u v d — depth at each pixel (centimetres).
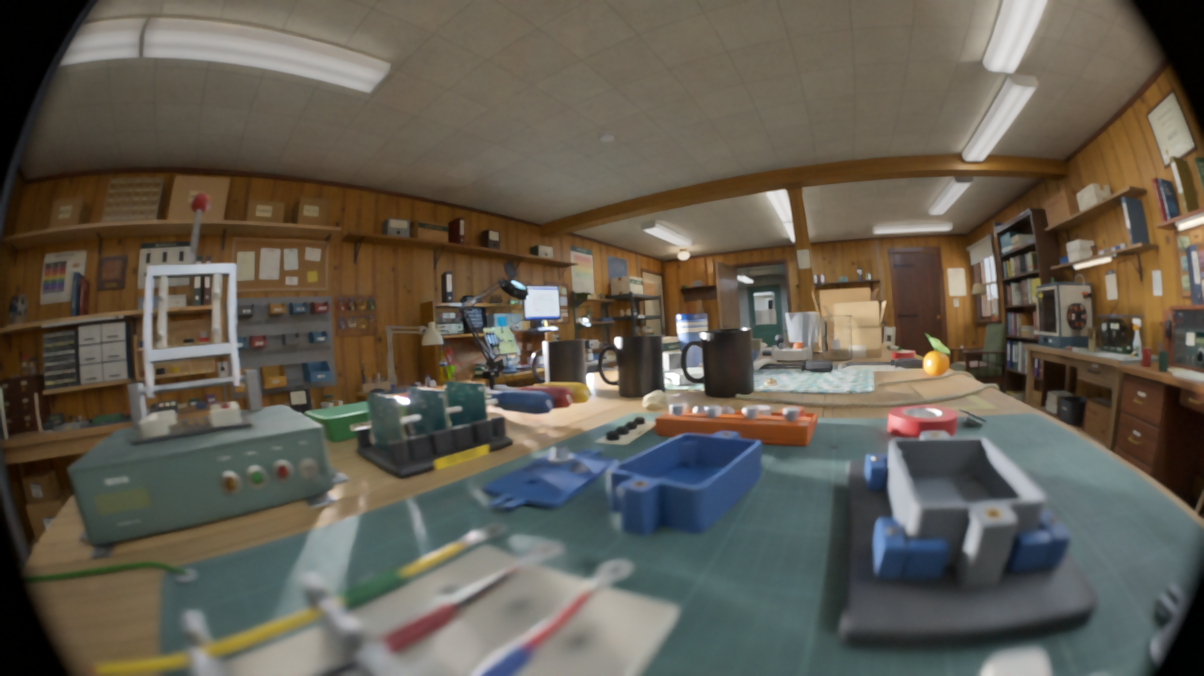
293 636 7.9
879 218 391.0
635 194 339.8
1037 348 174.1
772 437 31.1
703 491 18.1
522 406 43.6
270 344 185.6
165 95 57.9
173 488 12.5
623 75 158.6
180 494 12.9
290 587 11.4
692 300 671.0
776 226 459.1
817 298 556.2
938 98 133.5
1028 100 93.6
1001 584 7.0
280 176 179.5
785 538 16.3
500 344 293.6
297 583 11.9
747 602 12.1
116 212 71.9
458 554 16.8
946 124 156.9
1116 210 77.6
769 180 281.6
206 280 134.7
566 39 128.1
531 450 36.1
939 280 442.4
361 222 242.2
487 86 155.5
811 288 276.6
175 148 94.8
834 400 46.5
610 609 11.8
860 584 10.4
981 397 34.7
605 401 61.4
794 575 13.2
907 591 9.1
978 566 7.7
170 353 21.1
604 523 20.2
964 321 424.2
